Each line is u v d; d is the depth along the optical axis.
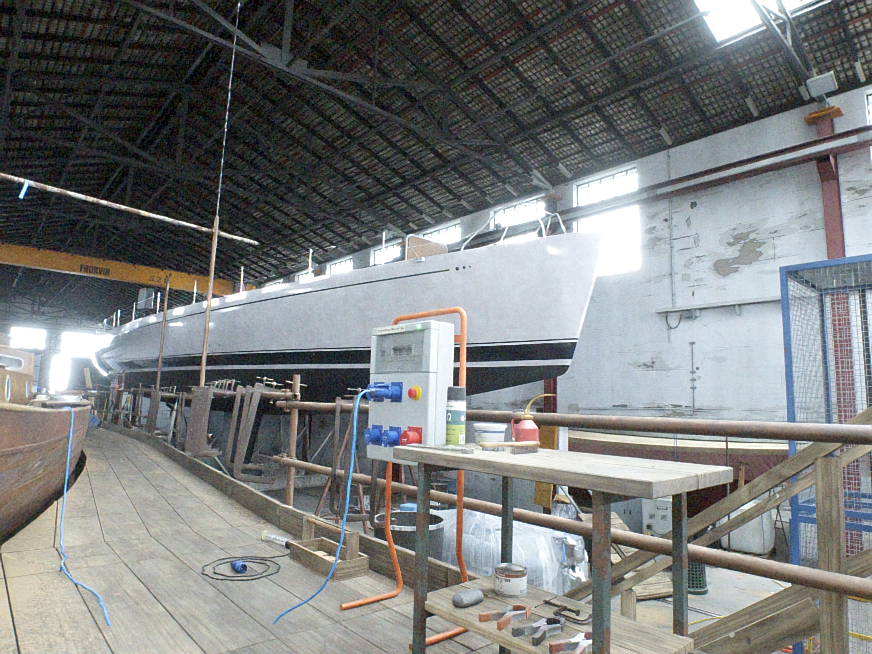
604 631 1.160
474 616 1.512
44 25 11.262
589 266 8.750
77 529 3.291
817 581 1.333
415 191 17.530
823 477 1.557
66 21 11.296
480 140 14.452
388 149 15.849
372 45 12.435
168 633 1.918
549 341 9.105
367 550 2.791
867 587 1.257
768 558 11.247
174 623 2.006
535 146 14.069
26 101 14.310
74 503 4.036
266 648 1.842
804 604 1.567
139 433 9.399
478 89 12.810
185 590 2.355
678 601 1.419
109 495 4.413
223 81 15.000
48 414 2.361
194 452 5.379
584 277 8.785
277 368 13.050
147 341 17.054
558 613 1.524
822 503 1.551
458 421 1.817
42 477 3.252
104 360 21.947
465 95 13.099
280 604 2.248
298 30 12.602
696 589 9.077
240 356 13.643
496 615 1.488
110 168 21.251
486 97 12.971
